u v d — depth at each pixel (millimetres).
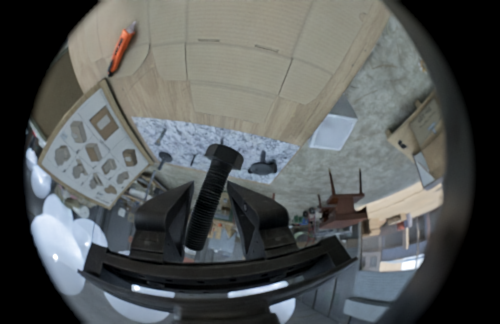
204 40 151
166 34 127
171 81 222
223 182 130
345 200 1574
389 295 1170
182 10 92
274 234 72
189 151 458
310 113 264
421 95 432
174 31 126
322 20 96
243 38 147
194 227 115
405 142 891
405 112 696
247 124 322
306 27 115
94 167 276
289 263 58
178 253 76
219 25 127
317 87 204
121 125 314
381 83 619
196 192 3843
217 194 125
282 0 82
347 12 66
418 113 539
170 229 90
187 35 137
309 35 125
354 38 101
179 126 347
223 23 124
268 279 69
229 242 6232
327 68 167
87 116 177
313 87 207
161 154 463
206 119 320
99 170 302
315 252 64
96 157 271
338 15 78
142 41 125
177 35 134
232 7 99
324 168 1863
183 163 546
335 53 138
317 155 1629
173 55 168
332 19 88
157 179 3427
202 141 400
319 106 243
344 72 164
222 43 156
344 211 1514
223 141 379
